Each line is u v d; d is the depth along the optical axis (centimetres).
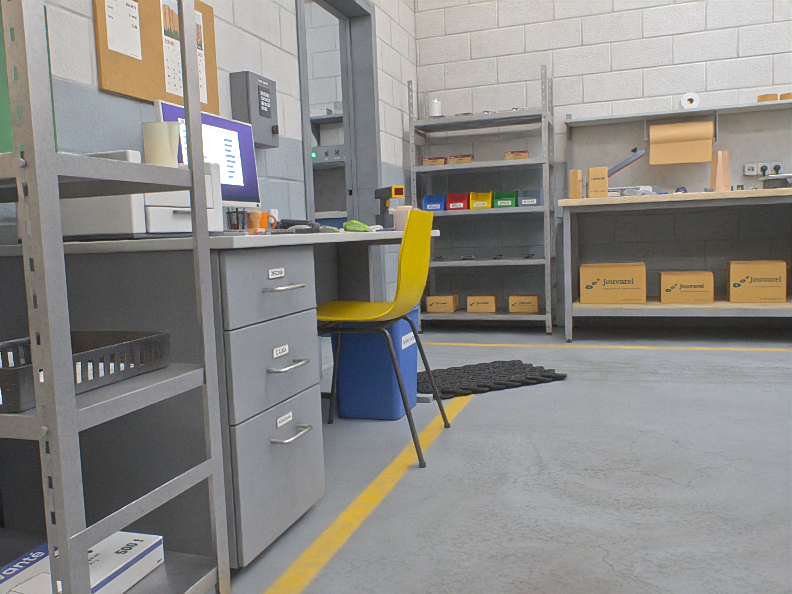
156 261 142.6
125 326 146.8
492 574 142.9
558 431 241.1
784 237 445.0
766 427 236.3
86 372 106.1
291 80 319.7
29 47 87.1
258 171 290.0
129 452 149.7
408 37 495.5
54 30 186.4
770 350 374.4
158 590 118.4
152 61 222.7
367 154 428.0
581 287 436.2
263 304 151.7
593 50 471.9
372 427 255.2
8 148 116.5
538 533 161.2
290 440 153.7
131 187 128.1
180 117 212.8
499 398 291.5
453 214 470.6
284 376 160.7
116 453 150.9
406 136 488.5
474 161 506.2
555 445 225.8
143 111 220.7
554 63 481.1
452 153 511.0
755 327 455.6
